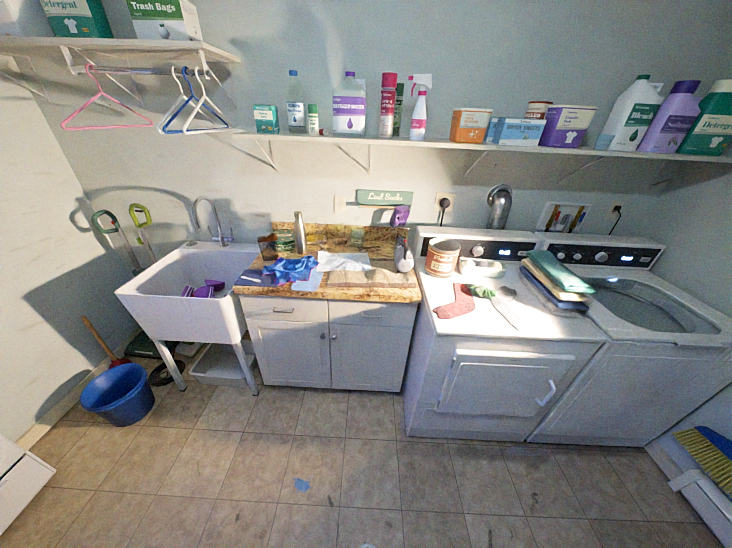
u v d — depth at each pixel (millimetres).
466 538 1123
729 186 1175
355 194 1519
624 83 1191
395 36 1132
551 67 1170
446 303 1126
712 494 1133
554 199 1495
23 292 1302
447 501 1232
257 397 1648
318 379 1576
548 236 1407
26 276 1311
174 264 1564
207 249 1595
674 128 1081
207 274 1683
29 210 1310
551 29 1101
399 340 1366
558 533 1145
